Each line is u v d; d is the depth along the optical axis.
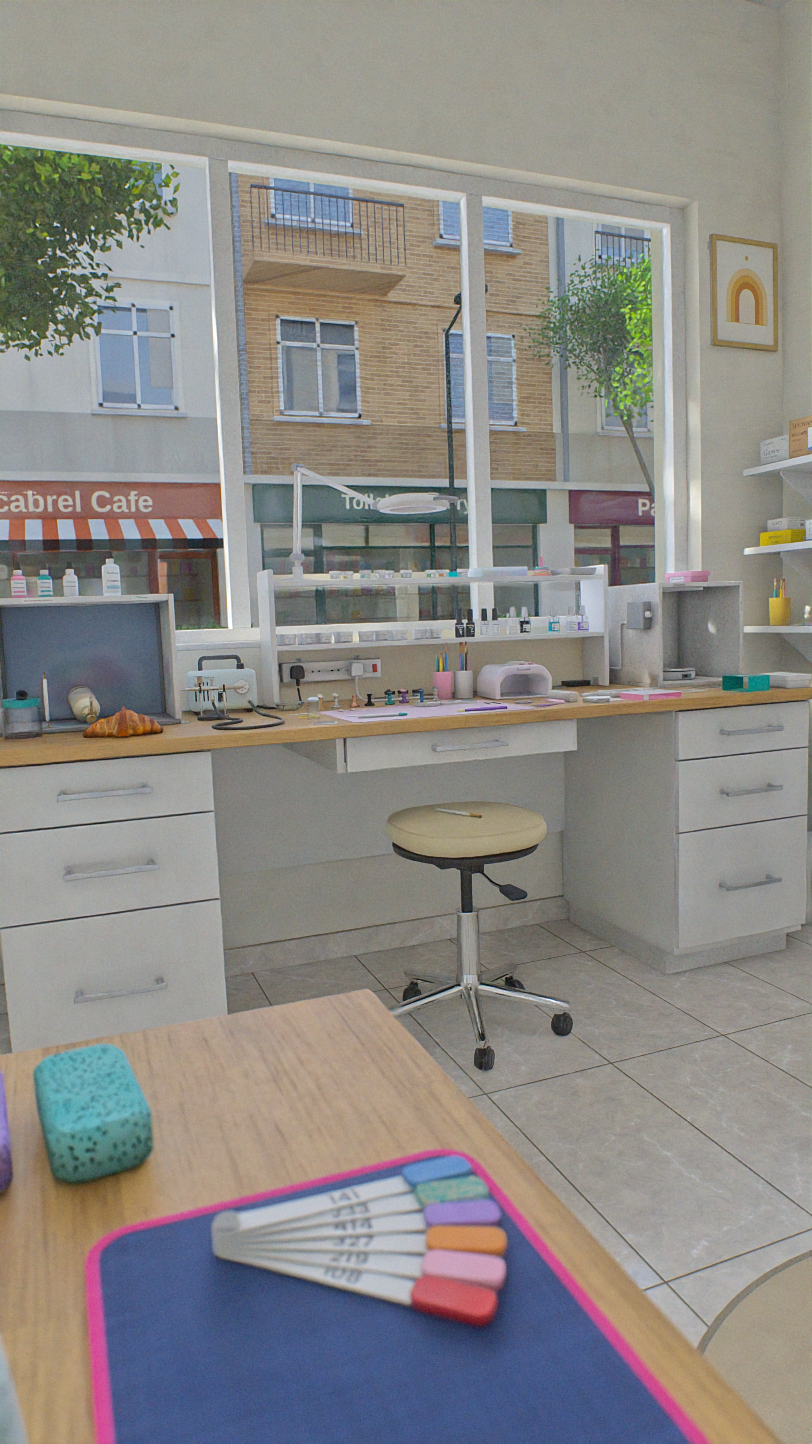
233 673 2.308
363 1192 0.368
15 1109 0.458
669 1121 1.744
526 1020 2.214
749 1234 1.412
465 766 2.740
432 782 2.706
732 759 2.394
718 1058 1.983
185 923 1.913
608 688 2.667
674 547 3.065
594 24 2.711
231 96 2.357
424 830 1.993
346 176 2.557
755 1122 1.726
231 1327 0.305
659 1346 0.293
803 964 2.487
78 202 5.870
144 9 2.261
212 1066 0.499
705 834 2.384
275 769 2.531
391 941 2.734
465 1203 0.359
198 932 1.925
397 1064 0.494
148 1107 0.416
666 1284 1.313
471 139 2.605
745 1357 1.166
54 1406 0.277
